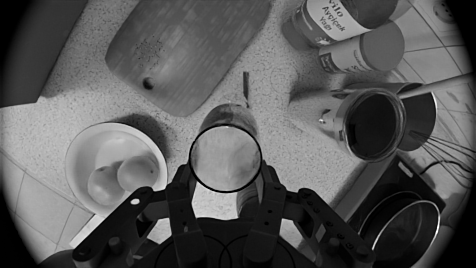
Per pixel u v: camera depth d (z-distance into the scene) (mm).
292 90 411
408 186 420
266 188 143
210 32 358
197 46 360
